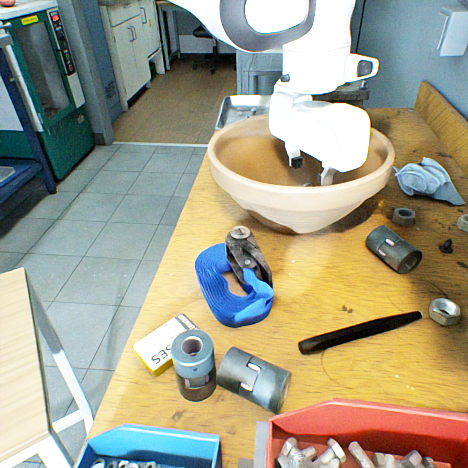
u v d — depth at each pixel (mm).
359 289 508
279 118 615
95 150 2940
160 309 489
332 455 264
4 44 1901
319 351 432
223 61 4710
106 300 1672
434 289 505
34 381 607
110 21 3211
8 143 2395
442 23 844
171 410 382
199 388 373
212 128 3248
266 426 300
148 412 382
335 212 529
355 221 633
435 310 456
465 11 807
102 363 1418
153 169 2665
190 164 2714
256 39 440
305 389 396
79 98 2663
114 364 1413
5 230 2117
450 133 819
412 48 1197
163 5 4366
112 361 1424
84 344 1490
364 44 1934
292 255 567
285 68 515
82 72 2698
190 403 387
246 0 417
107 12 3166
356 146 496
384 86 1493
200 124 3329
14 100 2071
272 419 273
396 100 1322
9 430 550
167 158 2801
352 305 486
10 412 570
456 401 385
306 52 480
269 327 461
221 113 964
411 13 1236
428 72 1050
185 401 389
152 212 2226
